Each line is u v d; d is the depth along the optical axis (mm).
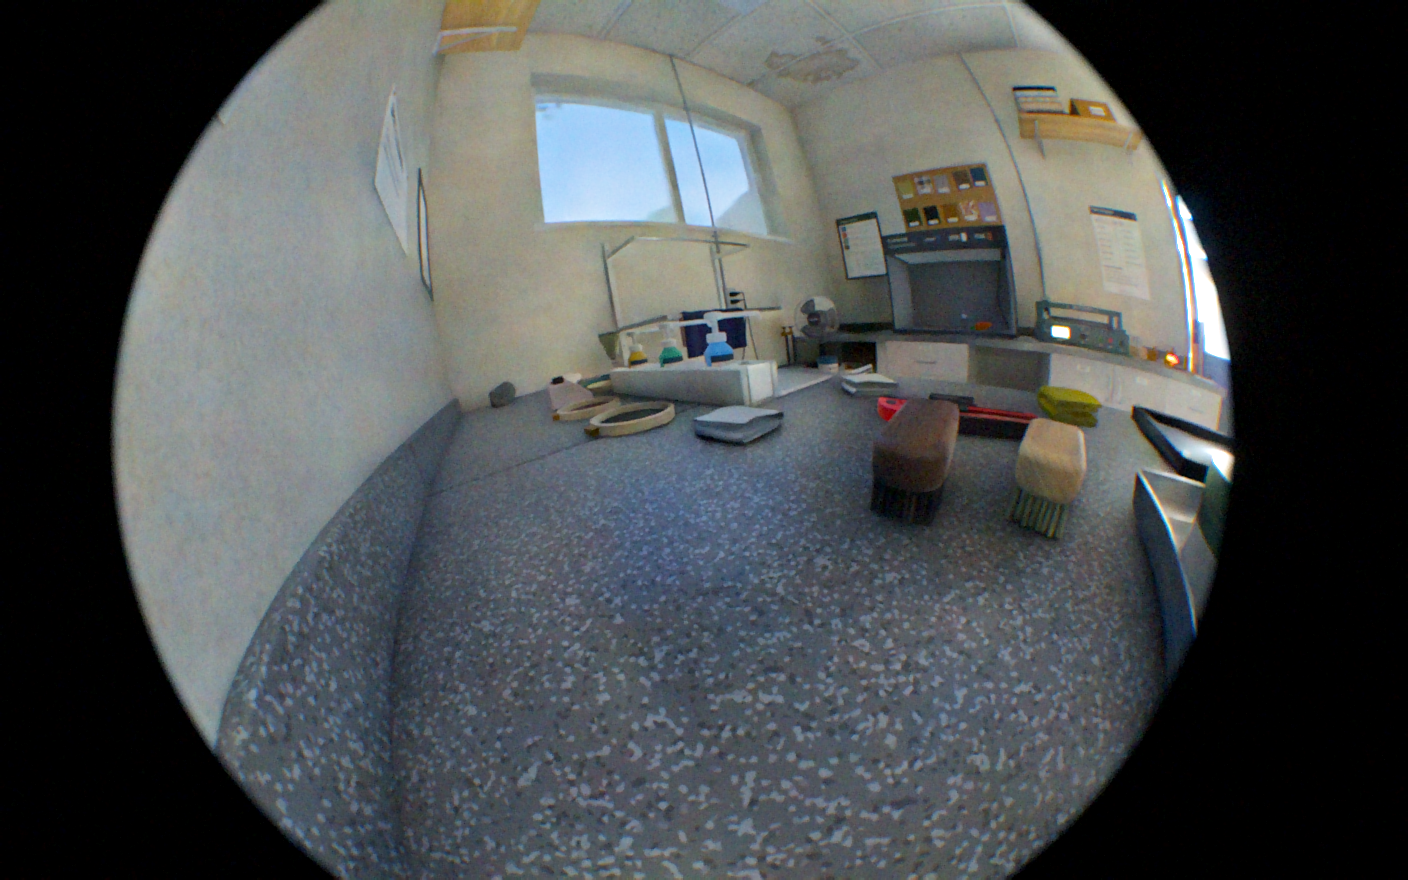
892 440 132
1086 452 112
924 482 119
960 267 1254
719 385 421
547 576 148
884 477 134
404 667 83
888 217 1603
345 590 76
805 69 1125
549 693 83
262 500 52
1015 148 577
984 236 836
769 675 82
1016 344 864
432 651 95
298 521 74
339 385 149
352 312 180
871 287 1951
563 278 1150
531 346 1137
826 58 952
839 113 1411
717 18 710
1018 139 515
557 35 705
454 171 785
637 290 1337
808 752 53
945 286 1388
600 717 74
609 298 1274
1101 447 105
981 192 963
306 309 100
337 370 147
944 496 144
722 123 1508
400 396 319
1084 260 553
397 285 362
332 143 72
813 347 2119
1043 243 770
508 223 975
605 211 1302
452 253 888
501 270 1010
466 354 1004
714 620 110
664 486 231
